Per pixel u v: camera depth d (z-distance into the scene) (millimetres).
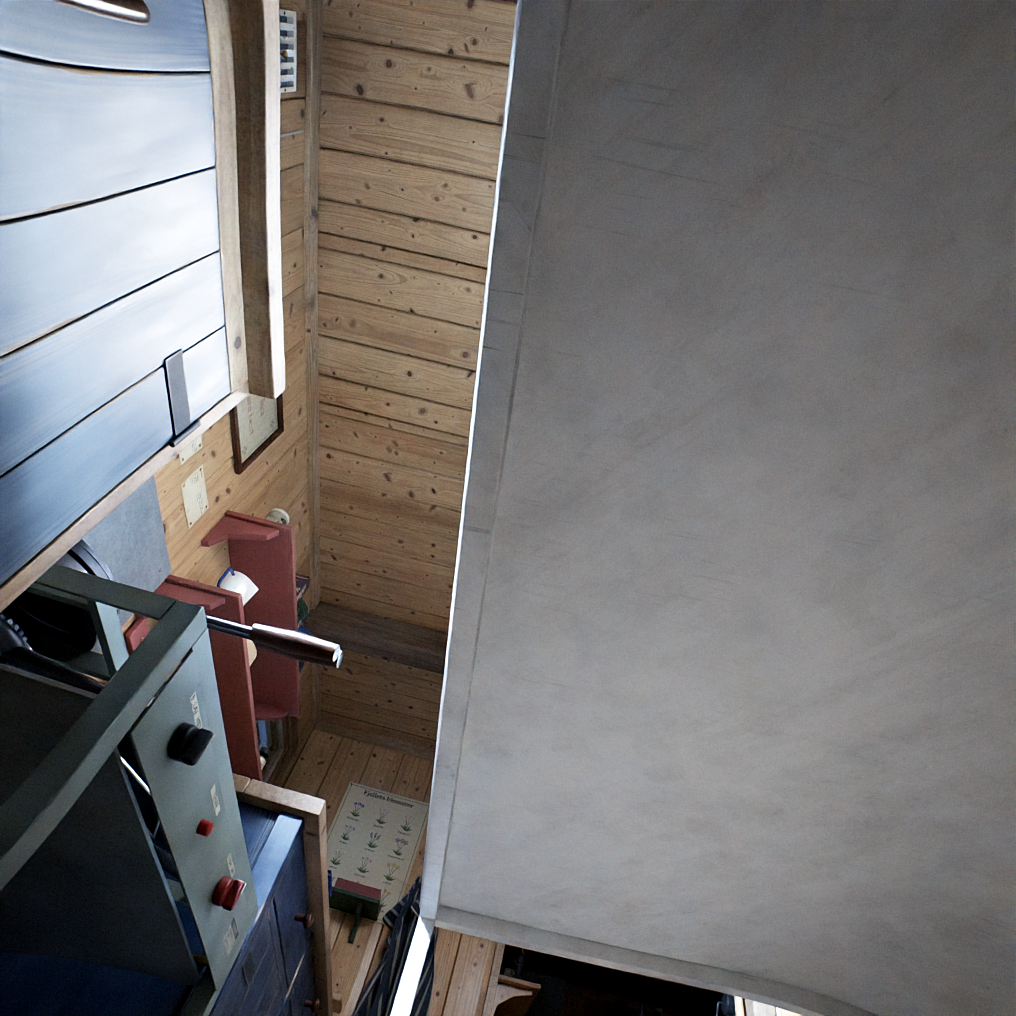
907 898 1225
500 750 1183
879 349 683
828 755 1038
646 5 556
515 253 661
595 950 1526
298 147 1857
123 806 673
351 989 2566
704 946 1469
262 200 700
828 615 885
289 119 1763
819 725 1004
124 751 918
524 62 566
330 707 3469
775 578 868
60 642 793
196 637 662
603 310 715
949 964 1316
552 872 1388
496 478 814
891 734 988
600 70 591
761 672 964
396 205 1998
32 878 839
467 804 1299
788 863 1225
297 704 2436
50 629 833
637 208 653
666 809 1191
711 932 1425
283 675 2355
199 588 1722
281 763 3105
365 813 3180
